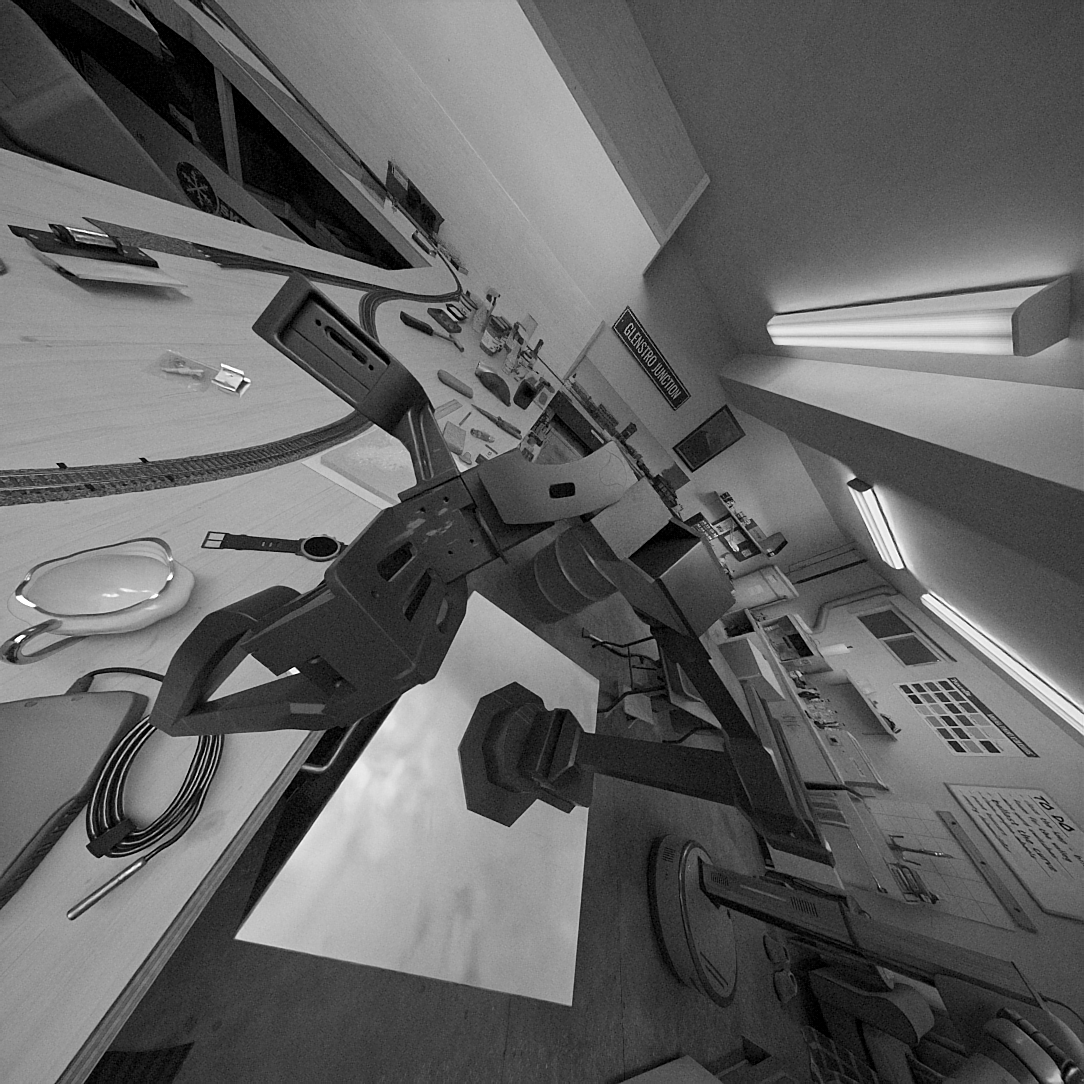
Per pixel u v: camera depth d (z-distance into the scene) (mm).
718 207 1264
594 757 330
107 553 223
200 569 291
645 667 1802
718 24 767
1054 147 465
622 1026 1054
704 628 124
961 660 2295
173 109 1342
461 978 297
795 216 963
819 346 1206
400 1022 742
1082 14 381
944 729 2177
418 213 1830
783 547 3319
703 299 1977
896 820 2121
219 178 1365
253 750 252
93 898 168
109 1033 195
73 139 811
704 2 760
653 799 1770
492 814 389
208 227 559
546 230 1855
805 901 1126
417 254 1525
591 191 1708
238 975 635
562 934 377
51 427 274
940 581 1886
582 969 1064
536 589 1788
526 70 1455
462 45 1433
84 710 196
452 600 119
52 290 333
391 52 1467
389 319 871
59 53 771
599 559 161
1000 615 1545
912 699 2379
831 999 1599
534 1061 862
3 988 153
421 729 393
